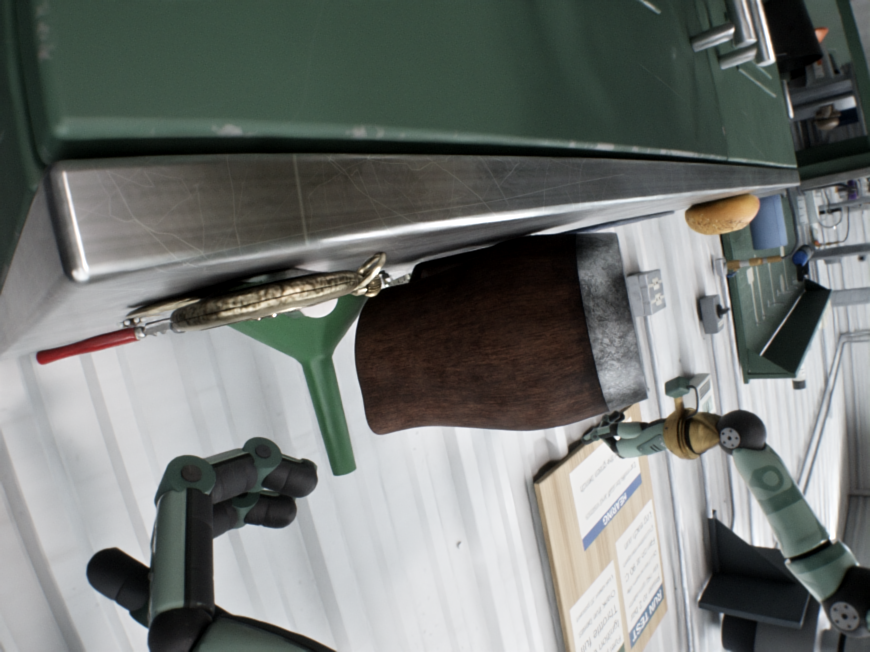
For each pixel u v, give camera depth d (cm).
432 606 74.5
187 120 8.5
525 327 28.3
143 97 8.0
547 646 94.6
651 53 25.2
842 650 132.3
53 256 7.6
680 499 147.0
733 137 36.5
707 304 163.6
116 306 13.3
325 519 60.8
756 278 217.7
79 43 7.3
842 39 226.2
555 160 17.2
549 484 92.4
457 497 79.8
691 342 160.9
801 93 337.8
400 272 75.1
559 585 92.7
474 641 80.4
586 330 27.7
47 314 10.7
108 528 45.9
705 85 32.3
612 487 109.4
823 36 208.9
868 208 399.4
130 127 7.9
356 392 67.1
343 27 11.1
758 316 214.7
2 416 39.1
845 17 146.8
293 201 9.9
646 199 22.8
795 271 303.1
